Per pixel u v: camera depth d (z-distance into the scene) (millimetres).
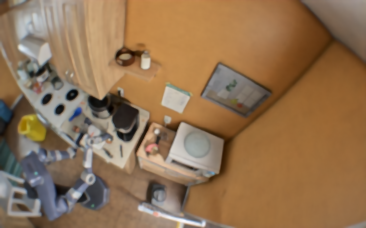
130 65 795
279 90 765
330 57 391
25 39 419
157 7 579
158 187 1578
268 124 836
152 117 1443
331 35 353
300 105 585
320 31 380
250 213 587
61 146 1533
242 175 872
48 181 454
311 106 499
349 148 225
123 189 1626
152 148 1254
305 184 371
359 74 210
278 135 694
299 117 568
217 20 574
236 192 830
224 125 1208
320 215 219
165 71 926
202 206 1196
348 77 276
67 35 454
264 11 457
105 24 524
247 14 501
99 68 677
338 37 287
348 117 262
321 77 456
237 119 1099
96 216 1221
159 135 1425
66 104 1142
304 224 259
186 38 700
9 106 1027
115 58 800
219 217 834
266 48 601
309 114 500
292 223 315
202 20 595
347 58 274
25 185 299
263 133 854
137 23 675
